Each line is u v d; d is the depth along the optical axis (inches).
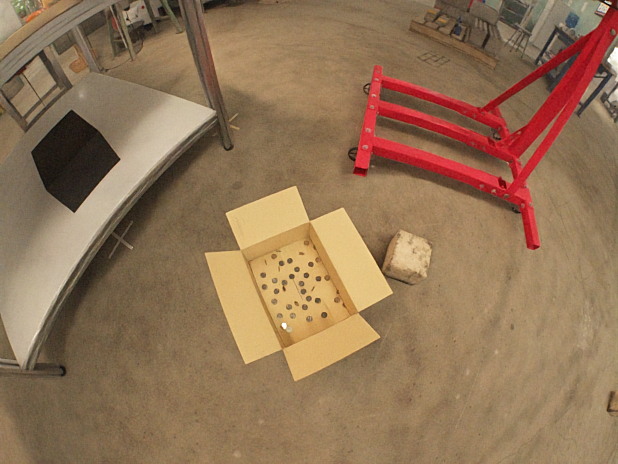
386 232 34.43
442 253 33.65
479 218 36.82
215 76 26.49
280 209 28.35
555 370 25.94
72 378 21.12
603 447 16.48
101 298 27.06
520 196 33.34
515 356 27.36
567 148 53.10
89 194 23.76
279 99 45.69
